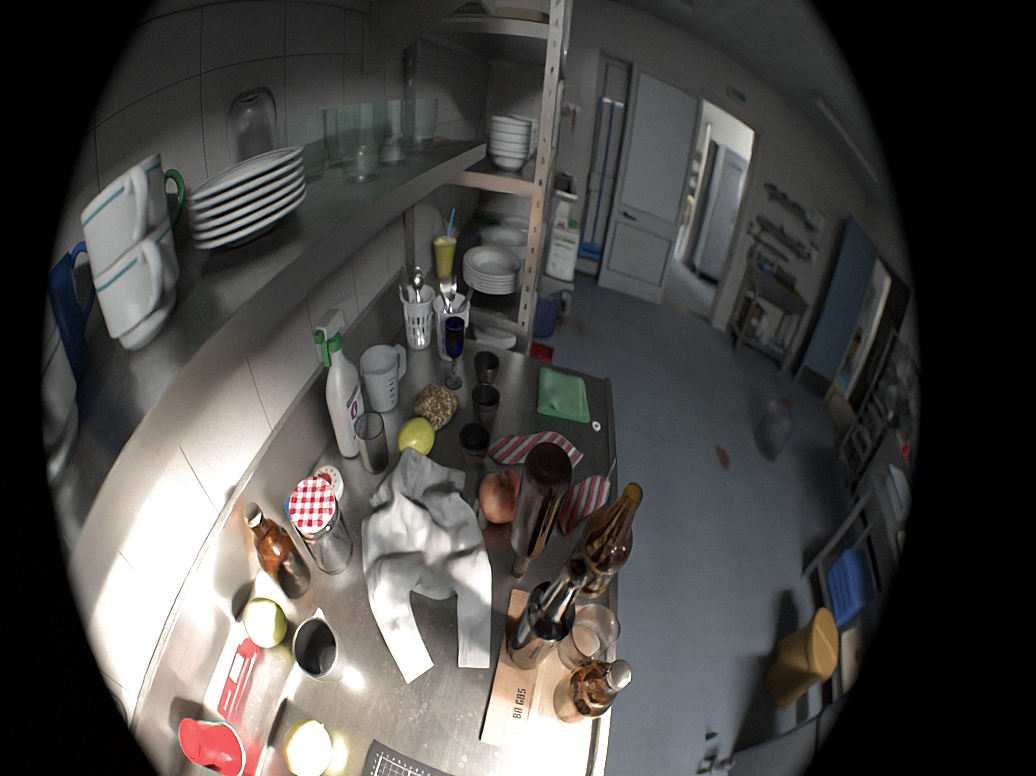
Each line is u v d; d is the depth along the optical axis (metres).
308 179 0.419
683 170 2.587
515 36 0.763
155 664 0.190
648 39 2.077
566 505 0.645
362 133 0.624
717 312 3.218
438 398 0.802
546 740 0.368
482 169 0.862
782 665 0.790
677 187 2.699
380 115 0.679
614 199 2.959
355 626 0.470
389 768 0.319
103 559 0.059
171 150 0.208
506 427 0.811
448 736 0.371
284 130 0.408
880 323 1.813
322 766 0.271
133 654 0.155
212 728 0.223
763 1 0.643
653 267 3.209
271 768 0.257
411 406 0.829
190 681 0.257
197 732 0.186
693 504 1.687
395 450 0.734
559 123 1.457
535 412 0.853
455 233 1.481
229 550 0.406
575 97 2.658
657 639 1.178
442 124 1.062
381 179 0.391
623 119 2.694
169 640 0.233
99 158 0.093
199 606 0.317
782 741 0.405
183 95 0.192
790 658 0.752
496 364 0.898
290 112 0.406
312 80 0.426
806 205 2.051
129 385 0.112
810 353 2.445
